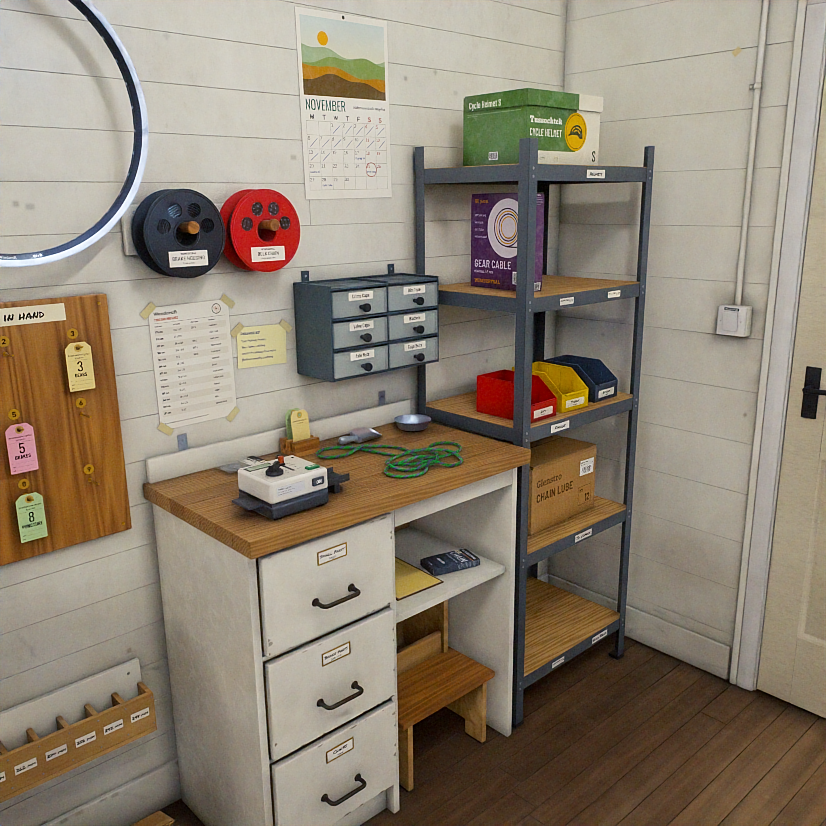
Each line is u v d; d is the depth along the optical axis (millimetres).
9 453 1683
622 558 2746
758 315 2385
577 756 2318
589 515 2606
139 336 1871
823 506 2360
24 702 1838
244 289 2037
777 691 2562
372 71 2182
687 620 2756
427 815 2103
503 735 2412
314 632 1779
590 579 3037
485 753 2335
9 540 1736
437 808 2127
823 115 2161
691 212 2479
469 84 2436
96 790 2008
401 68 2250
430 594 2117
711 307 2488
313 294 2071
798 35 2151
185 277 1814
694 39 2376
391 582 1918
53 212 1694
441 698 2210
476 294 2240
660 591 2815
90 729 1876
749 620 2570
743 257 2370
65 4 1639
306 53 2034
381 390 2416
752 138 2287
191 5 1815
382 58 2197
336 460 2096
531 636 2651
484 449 2173
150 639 2034
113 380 1829
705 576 2674
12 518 1732
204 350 1989
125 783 2060
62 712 1892
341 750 1903
